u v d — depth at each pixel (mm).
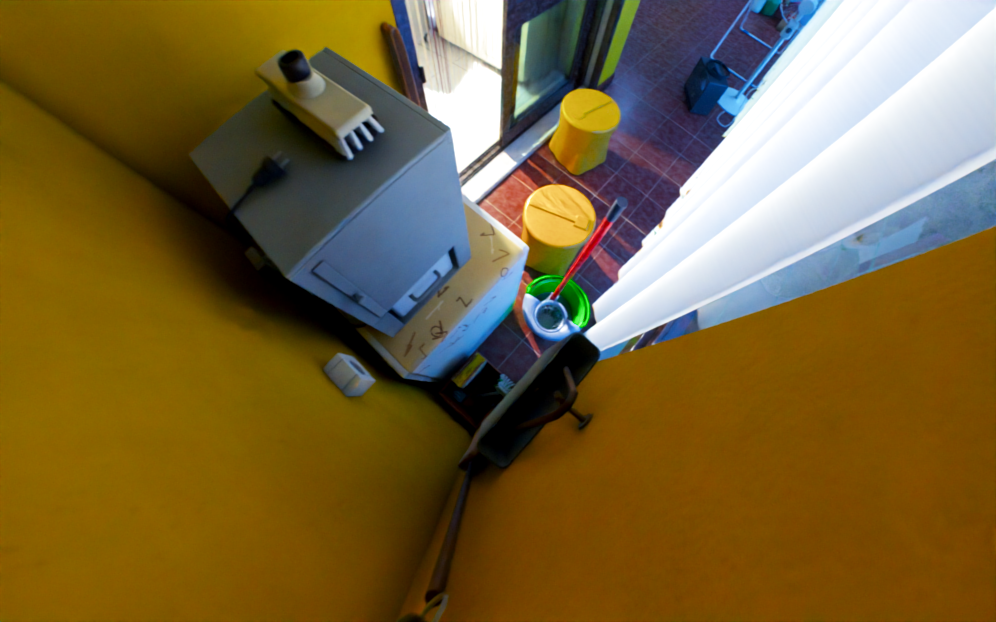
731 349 149
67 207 284
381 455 521
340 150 424
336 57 533
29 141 287
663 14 2651
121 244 337
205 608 137
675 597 73
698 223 439
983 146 87
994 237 54
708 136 2218
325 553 246
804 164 263
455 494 546
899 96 115
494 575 174
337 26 682
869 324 80
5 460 106
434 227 668
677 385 174
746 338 143
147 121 508
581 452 224
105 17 360
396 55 824
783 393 96
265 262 806
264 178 433
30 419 129
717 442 110
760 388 109
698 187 712
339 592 219
